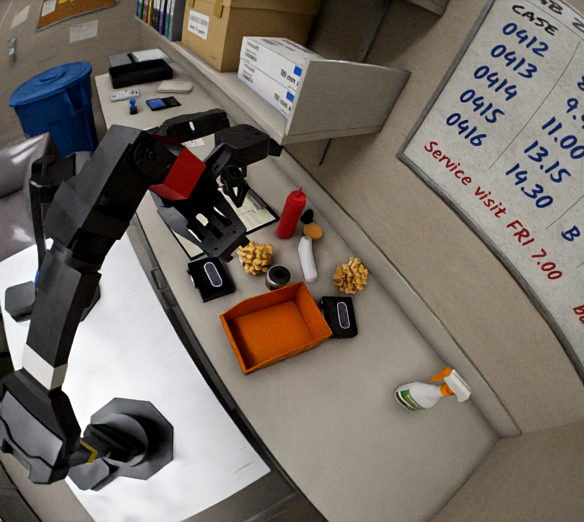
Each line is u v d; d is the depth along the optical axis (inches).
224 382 23.90
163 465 19.34
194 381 24.77
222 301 28.22
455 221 23.70
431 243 26.84
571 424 17.35
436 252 26.75
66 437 6.69
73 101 54.38
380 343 29.90
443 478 22.34
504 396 24.81
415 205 26.62
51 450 6.40
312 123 20.18
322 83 17.08
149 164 7.55
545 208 16.23
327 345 28.37
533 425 21.96
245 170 20.72
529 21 9.81
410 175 25.62
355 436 23.69
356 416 24.84
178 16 26.03
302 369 26.36
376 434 24.17
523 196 17.37
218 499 19.03
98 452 12.20
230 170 23.12
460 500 19.73
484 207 20.44
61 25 52.04
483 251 22.45
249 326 27.34
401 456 23.25
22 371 6.86
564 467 12.72
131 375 23.32
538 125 14.14
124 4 62.85
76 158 15.86
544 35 9.67
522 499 13.35
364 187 31.08
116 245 30.22
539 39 10.26
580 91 10.11
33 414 6.55
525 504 12.35
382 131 25.86
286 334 27.83
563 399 18.49
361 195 31.97
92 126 69.19
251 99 22.28
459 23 14.58
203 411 23.43
